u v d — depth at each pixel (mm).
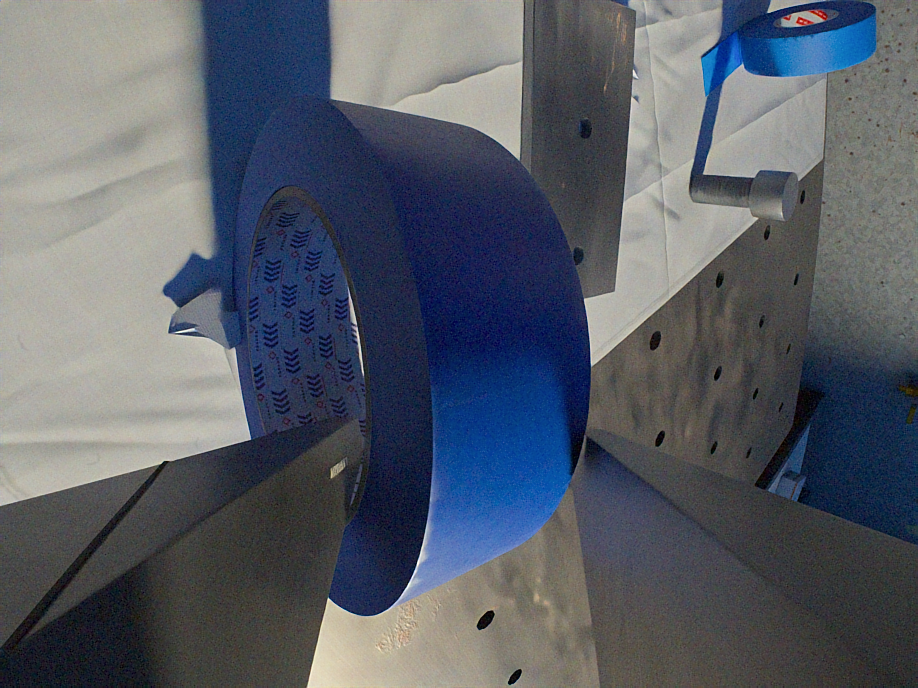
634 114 257
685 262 340
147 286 138
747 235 403
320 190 89
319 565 75
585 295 263
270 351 146
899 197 593
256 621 51
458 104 189
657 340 351
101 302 132
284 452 66
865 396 779
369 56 161
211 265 149
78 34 109
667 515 52
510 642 338
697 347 394
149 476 50
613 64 228
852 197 645
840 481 902
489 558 99
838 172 643
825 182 665
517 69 202
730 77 317
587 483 88
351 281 83
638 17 240
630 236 288
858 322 729
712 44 292
